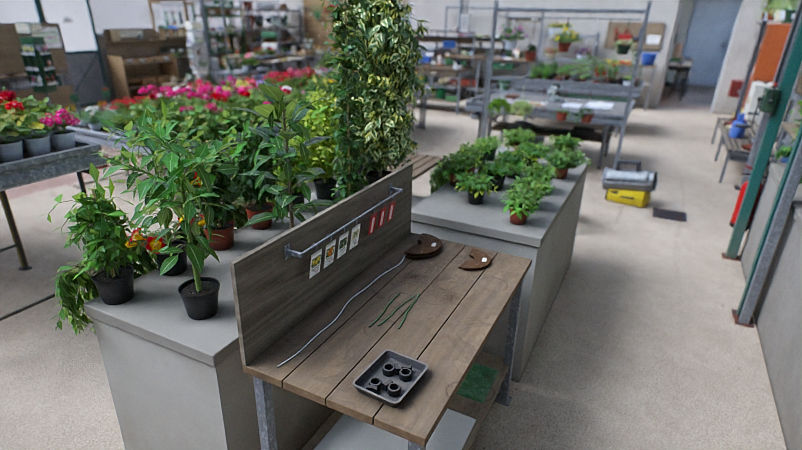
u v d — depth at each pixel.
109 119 5.044
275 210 2.059
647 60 9.773
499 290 2.038
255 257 1.519
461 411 2.193
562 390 2.677
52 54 6.951
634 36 10.080
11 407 2.512
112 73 9.451
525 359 2.780
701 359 2.947
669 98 11.595
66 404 2.532
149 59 9.684
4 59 6.484
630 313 3.371
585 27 10.441
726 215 5.024
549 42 10.844
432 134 8.000
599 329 3.194
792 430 2.343
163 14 10.454
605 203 5.275
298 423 2.219
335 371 1.569
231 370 1.747
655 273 3.891
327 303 1.925
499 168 2.891
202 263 1.686
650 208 5.164
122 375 1.978
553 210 2.697
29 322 3.160
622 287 3.684
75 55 8.960
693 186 5.833
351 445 2.012
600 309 3.407
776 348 2.792
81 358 2.852
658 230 4.652
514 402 2.588
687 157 6.978
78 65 9.035
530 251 2.425
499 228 2.463
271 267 1.597
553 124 8.844
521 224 2.502
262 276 1.566
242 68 9.847
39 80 6.465
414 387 1.510
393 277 2.123
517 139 3.597
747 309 3.247
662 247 4.320
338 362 1.609
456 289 2.039
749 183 3.909
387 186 2.213
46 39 6.854
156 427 1.999
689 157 6.979
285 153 2.110
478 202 2.743
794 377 2.451
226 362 1.715
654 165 6.597
